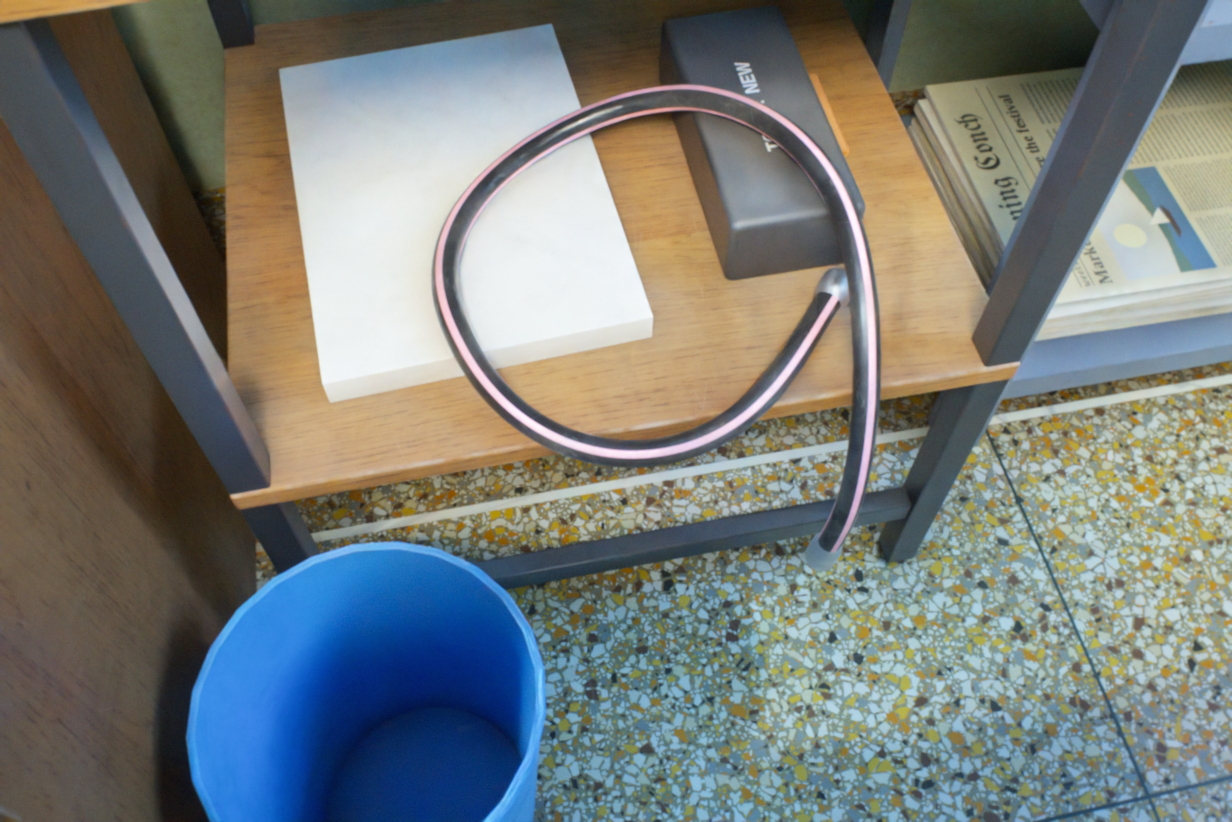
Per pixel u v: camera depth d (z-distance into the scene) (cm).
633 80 85.8
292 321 73.3
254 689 70.9
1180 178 99.4
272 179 80.3
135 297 50.6
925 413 104.5
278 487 66.5
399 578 72.0
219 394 58.0
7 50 38.8
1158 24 48.5
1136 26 49.5
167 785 65.0
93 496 61.1
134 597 64.9
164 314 52.0
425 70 83.3
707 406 69.4
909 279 74.9
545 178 77.2
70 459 58.6
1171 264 94.0
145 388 73.6
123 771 58.6
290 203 79.0
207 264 96.8
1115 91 52.0
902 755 87.3
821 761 87.1
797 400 69.7
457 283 70.4
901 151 81.4
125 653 61.9
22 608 50.0
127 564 64.6
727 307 73.7
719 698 89.8
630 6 90.6
